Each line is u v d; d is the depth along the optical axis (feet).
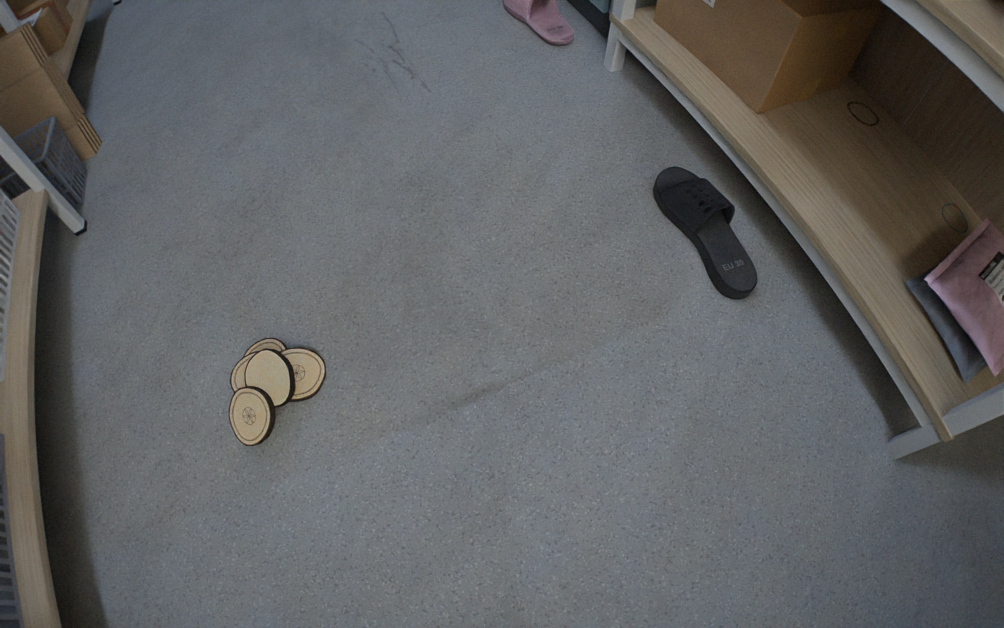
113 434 2.082
